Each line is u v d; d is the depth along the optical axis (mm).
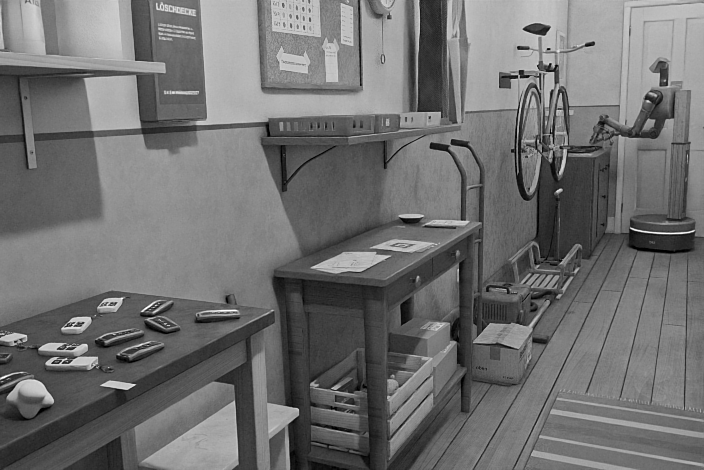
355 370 2552
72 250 1418
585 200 5667
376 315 1990
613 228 6861
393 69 2884
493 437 2714
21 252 1309
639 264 5525
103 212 1488
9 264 1287
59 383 977
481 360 3262
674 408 2932
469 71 3864
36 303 1346
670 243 5870
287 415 1789
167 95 1572
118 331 1168
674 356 3526
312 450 2228
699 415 2848
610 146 6744
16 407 900
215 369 1206
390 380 2389
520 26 4925
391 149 2910
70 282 1418
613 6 6525
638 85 6548
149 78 1538
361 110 2626
